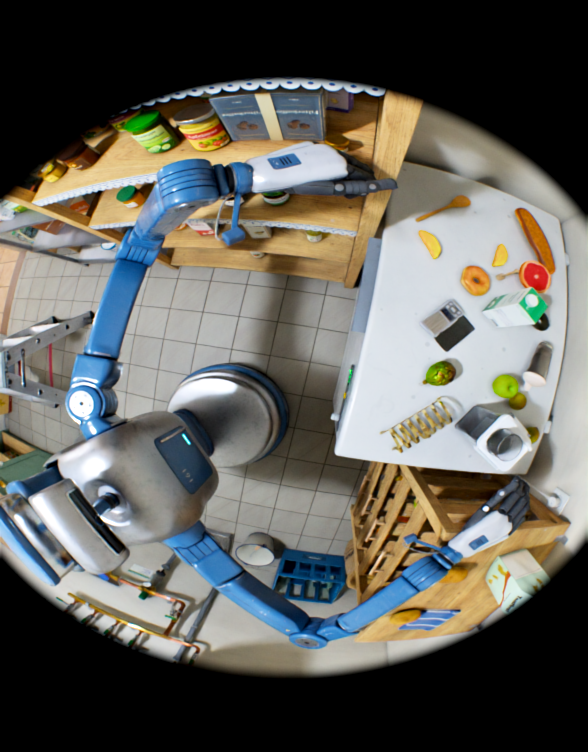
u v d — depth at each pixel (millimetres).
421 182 688
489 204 668
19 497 449
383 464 1400
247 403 1428
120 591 1252
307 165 335
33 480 521
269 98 290
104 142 484
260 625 1242
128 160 485
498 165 564
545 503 681
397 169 389
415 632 601
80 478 571
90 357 647
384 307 755
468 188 669
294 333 1647
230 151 462
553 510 615
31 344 1232
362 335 874
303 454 1720
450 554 492
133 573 1483
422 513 743
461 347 742
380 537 999
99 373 649
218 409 1448
